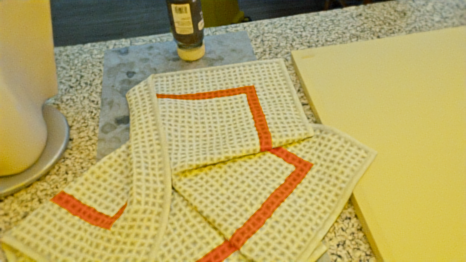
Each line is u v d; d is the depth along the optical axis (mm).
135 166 410
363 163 419
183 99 515
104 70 574
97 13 2441
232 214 389
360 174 407
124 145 454
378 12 652
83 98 536
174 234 385
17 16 413
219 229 380
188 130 471
